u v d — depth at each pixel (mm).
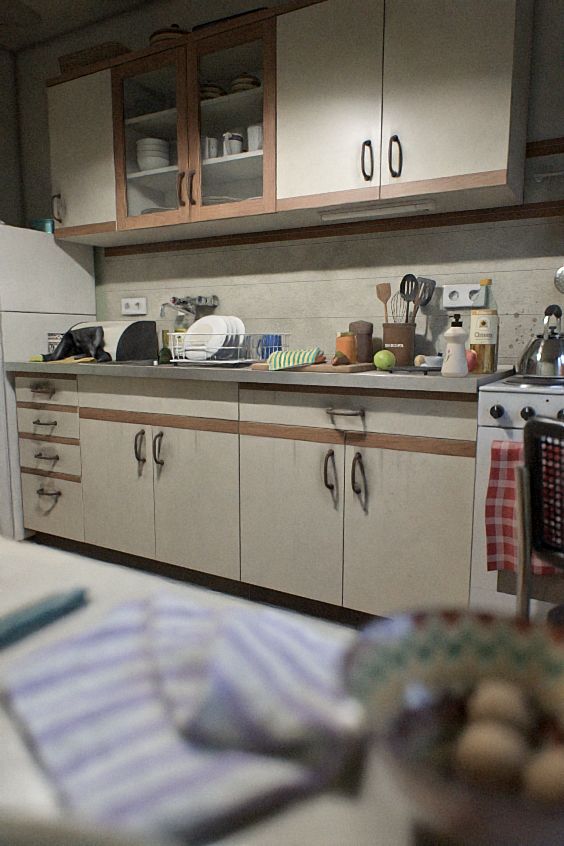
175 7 2613
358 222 2301
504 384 1617
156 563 2386
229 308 2652
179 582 2335
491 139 1750
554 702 306
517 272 2037
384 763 230
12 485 2665
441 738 308
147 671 382
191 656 367
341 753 294
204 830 264
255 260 2555
